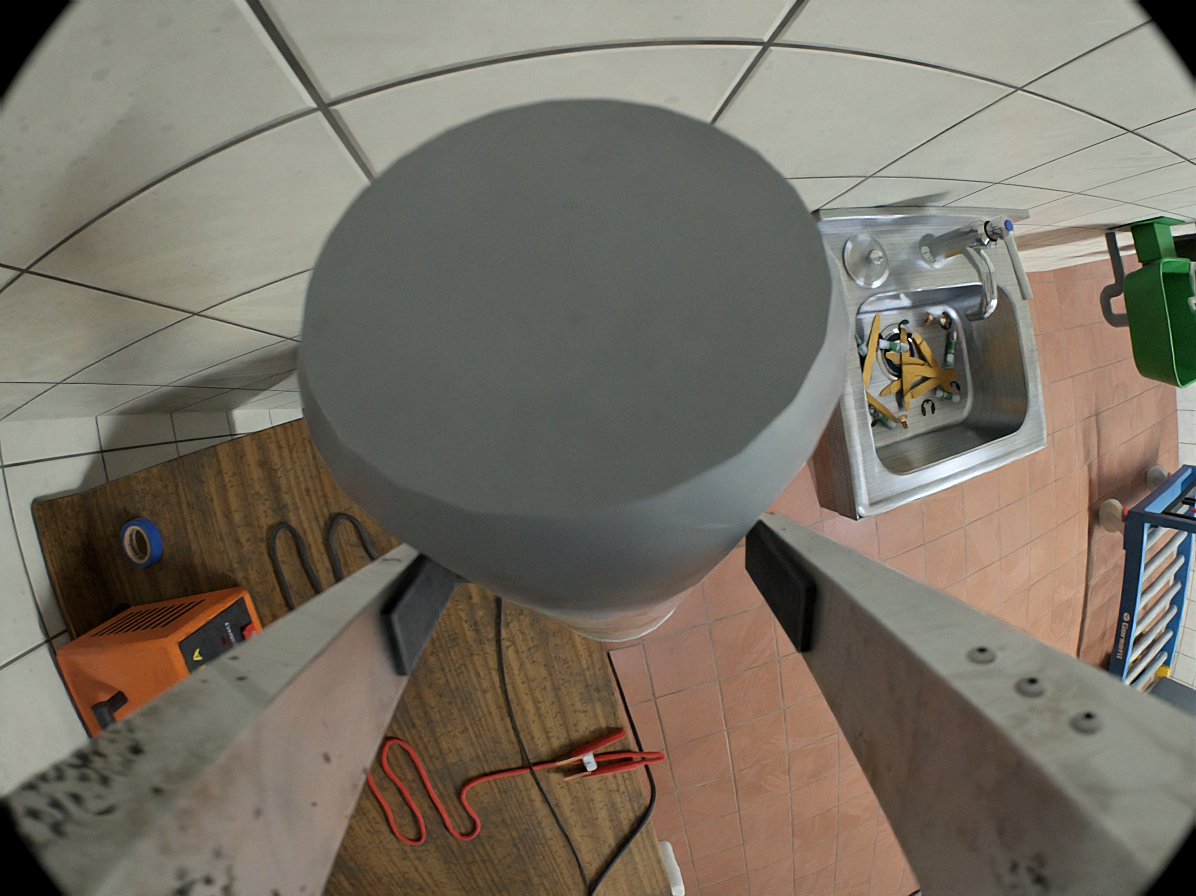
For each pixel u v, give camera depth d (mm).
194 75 114
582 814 558
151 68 97
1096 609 1810
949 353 726
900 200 502
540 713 539
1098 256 1186
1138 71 145
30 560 339
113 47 77
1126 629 1502
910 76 221
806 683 1564
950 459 614
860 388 585
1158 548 1897
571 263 50
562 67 196
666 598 83
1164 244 589
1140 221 598
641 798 566
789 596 76
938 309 727
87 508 444
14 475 334
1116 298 1681
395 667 72
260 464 478
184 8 82
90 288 214
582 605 67
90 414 484
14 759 216
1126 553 1518
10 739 222
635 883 580
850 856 1706
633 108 60
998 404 691
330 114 179
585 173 55
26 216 117
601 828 563
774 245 50
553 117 60
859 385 584
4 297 154
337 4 115
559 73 201
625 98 236
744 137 307
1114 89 179
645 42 186
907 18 162
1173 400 1830
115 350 332
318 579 496
